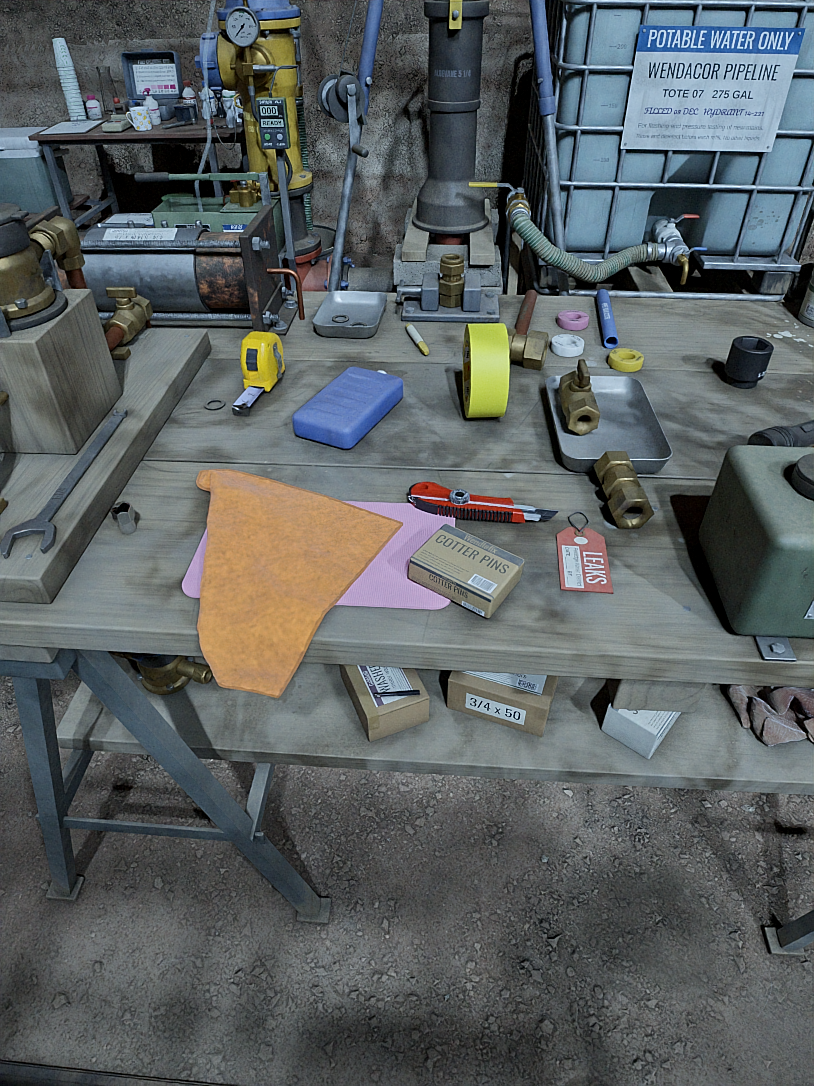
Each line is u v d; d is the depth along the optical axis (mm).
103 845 1379
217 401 999
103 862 1353
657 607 682
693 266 3625
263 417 965
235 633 660
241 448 906
